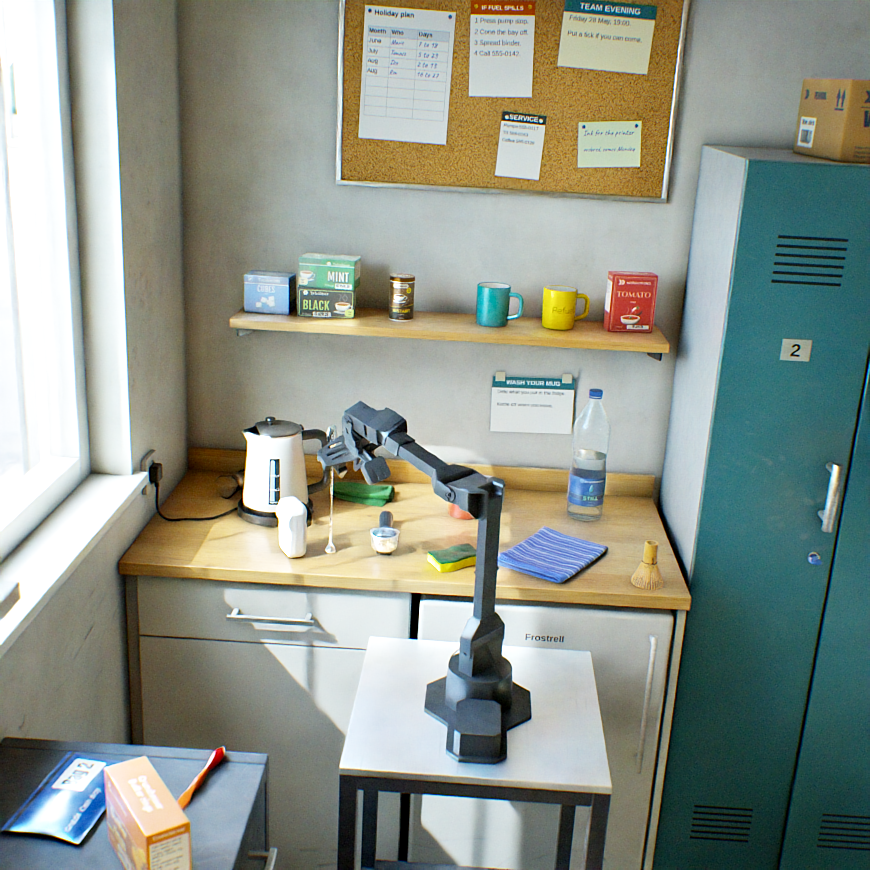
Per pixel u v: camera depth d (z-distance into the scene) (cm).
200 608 241.2
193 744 252.3
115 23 215.1
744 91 258.2
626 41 254.5
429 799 253.7
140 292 241.7
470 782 190.7
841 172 216.5
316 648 243.2
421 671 222.9
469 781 190.6
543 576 238.0
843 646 249.1
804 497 238.2
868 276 222.7
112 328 232.8
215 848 157.6
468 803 253.6
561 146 262.7
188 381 286.0
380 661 225.8
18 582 115.5
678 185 265.5
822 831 264.8
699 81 257.9
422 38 256.1
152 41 239.3
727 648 250.4
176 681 247.3
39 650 195.4
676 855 268.6
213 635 243.2
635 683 242.1
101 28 213.9
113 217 225.4
